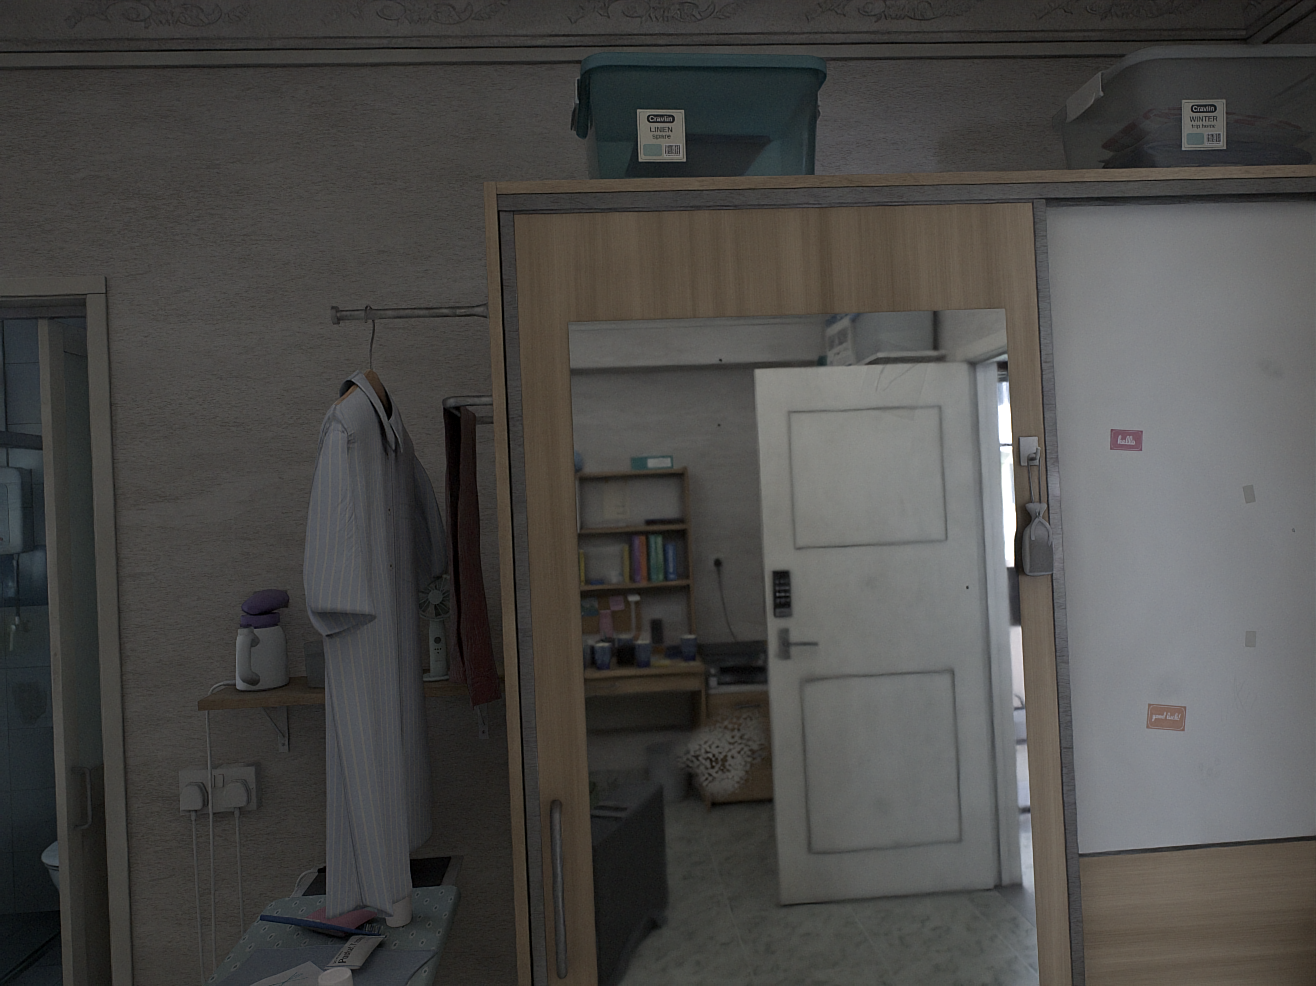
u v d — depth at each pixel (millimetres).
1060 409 1353
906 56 1918
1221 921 1358
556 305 1279
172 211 1821
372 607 1096
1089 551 1353
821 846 1292
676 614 1282
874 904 1296
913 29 1911
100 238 1811
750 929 1283
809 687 1294
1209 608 1364
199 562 1815
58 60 1795
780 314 1301
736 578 1289
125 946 1783
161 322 1817
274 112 1838
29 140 1804
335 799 1154
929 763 1305
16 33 1780
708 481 1288
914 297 1315
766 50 1895
